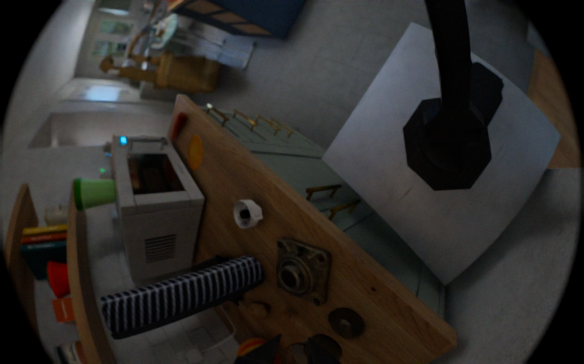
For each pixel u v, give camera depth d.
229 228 0.526
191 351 0.447
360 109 0.471
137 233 0.456
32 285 0.230
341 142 0.514
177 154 0.710
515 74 0.483
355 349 0.303
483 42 0.569
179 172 0.620
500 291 0.199
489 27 0.500
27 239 0.239
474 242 0.310
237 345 0.581
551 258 0.102
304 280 0.336
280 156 0.732
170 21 1.159
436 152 0.303
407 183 0.414
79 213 0.498
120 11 1.838
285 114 1.541
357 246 0.335
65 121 1.190
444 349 0.194
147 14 2.419
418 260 0.493
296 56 1.426
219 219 0.557
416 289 0.366
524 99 0.196
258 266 0.445
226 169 0.515
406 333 0.243
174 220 0.535
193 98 2.640
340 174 0.523
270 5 1.169
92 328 0.255
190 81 1.967
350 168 0.504
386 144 0.439
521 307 0.119
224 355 0.525
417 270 0.441
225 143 0.513
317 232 0.350
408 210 0.415
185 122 0.693
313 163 0.841
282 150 0.780
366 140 0.470
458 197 0.337
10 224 0.185
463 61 0.133
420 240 0.397
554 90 0.294
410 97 0.386
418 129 0.378
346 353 0.316
